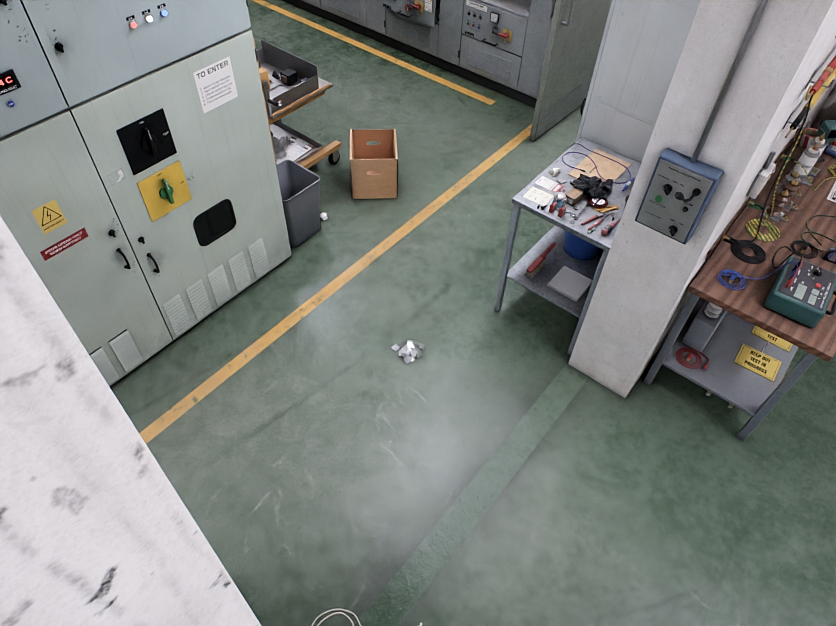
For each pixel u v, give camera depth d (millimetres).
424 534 2785
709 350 3235
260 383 3294
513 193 4399
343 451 3045
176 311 3335
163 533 376
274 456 3018
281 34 5893
